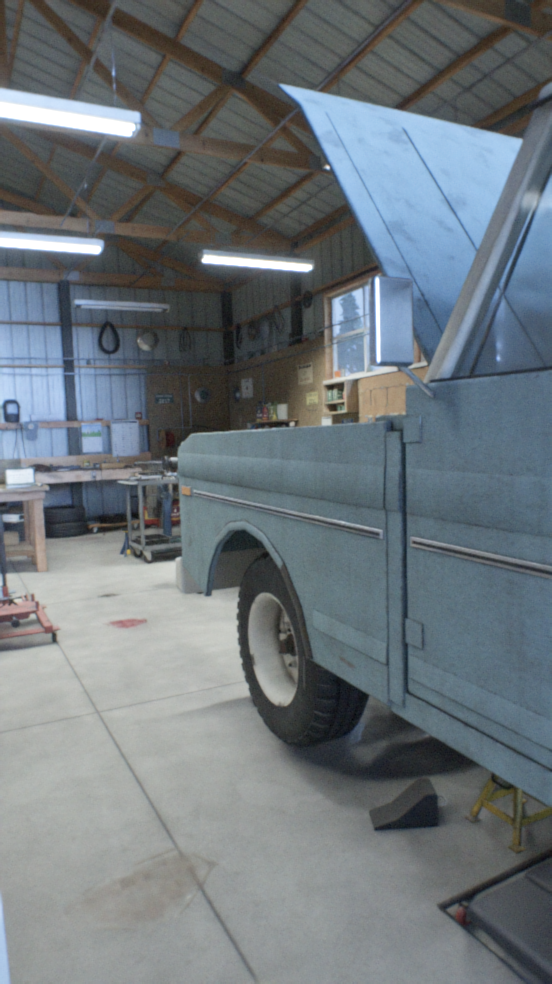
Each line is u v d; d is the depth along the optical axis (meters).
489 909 1.508
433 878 1.792
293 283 8.604
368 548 1.676
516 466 1.217
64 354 9.596
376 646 1.672
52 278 9.476
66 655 3.888
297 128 6.336
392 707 1.641
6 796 2.311
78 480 8.993
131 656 3.825
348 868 1.851
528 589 1.212
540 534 1.174
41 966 1.530
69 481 8.940
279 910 1.694
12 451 9.445
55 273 9.490
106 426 10.021
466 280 1.404
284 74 5.628
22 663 3.770
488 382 1.264
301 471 1.958
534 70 4.894
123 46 5.758
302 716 2.256
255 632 2.632
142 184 8.252
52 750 2.659
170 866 1.892
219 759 2.533
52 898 1.769
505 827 2.010
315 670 2.167
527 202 1.238
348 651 1.799
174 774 2.429
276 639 2.670
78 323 9.660
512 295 2.109
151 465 7.683
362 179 2.164
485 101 5.375
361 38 5.010
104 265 9.885
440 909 1.570
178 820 2.127
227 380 10.707
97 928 1.651
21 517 8.730
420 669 1.514
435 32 4.776
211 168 7.464
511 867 1.695
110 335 9.974
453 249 2.142
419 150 2.416
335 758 2.503
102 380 9.957
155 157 7.511
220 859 1.916
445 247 2.130
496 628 1.292
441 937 1.575
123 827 2.098
